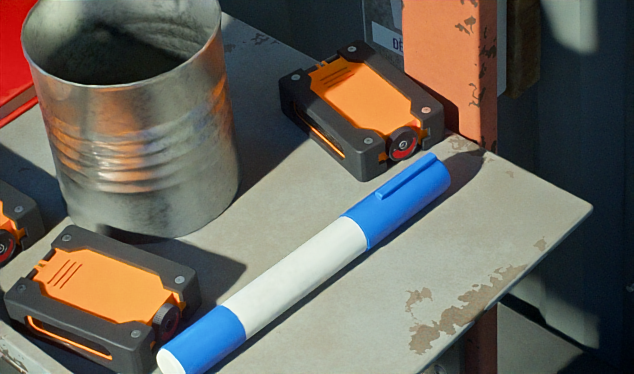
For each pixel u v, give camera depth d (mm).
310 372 583
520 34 803
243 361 589
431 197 634
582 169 866
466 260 617
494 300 603
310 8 985
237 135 680
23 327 603
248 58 717
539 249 619
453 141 667
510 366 954
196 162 621
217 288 617
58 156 626
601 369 947
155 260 606
